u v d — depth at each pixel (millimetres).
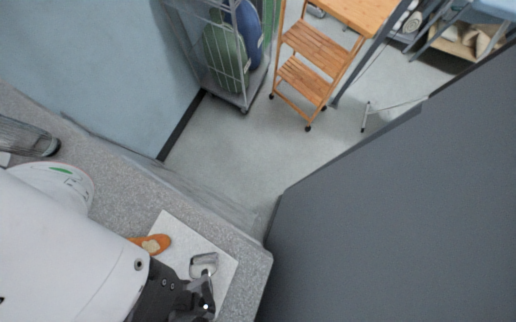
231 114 1417
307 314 202
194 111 1420
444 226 94
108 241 120
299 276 270
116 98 787
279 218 734
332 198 259
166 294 154
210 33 917
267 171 1258
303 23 986
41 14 498
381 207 148
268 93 1487
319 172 387
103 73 701
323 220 261
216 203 528
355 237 168
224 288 258
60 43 555
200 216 297
